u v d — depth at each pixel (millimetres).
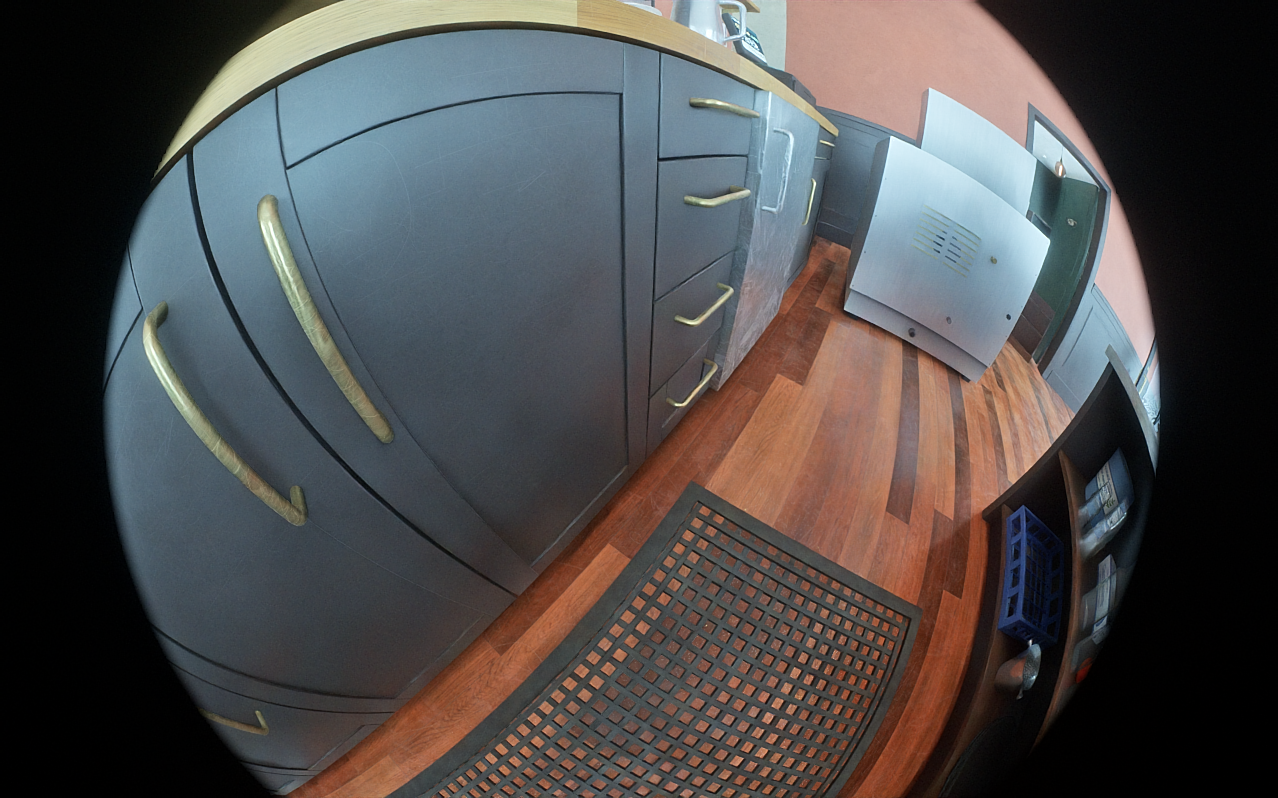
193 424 52
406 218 158
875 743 315
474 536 363
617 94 221
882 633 514
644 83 226
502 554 436
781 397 1050
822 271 1787
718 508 785
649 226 363
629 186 300
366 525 220
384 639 281
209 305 60
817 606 601
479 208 199
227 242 57
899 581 603
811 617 581
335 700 196
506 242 234
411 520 266
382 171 126
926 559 625
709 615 610
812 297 1533
